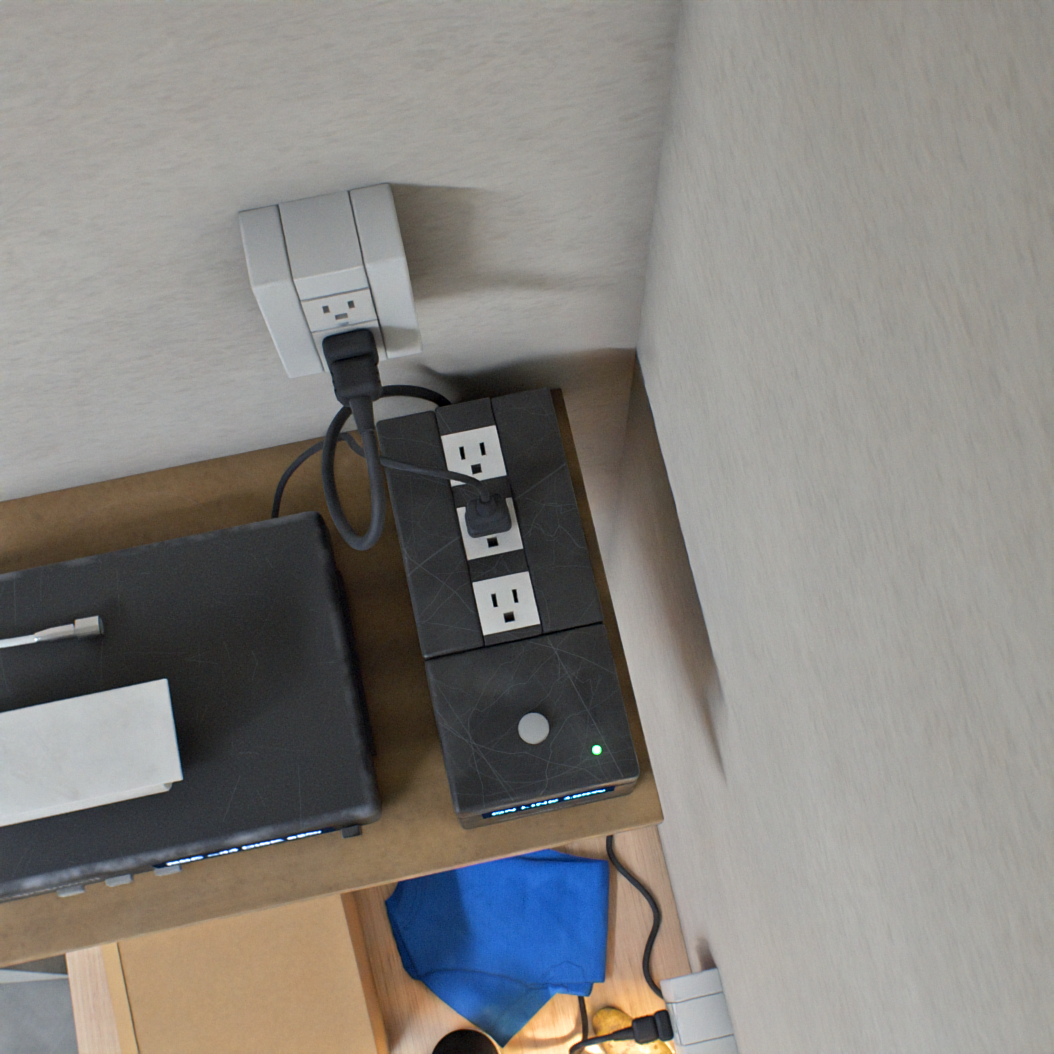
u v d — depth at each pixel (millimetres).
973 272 430
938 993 636
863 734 670
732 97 662
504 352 1057
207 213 809
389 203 814
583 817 1055
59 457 1066
